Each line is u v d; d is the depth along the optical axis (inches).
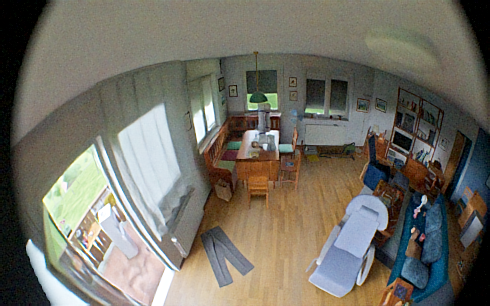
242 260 82.17
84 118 23.34
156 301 48.98
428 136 78.61
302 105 168.90
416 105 82.74
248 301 59.35
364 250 52.66
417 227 48.82
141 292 50.13
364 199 55.36
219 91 151.14
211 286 66.46
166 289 58.52
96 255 48.14
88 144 25.99
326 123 173.27
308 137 178.95
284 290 63.47
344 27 16.99
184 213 80.42
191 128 100.87
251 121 185.85
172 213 71.84
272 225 103.85
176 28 16.14
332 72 149.21
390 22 7.53
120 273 54.47
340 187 126.07
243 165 122.40
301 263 76.61
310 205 115.00
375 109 147.92
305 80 159.36
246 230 101.70
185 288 62.57
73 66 5.73
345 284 44.86
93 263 41.38
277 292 62.97
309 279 61.34
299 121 177.65
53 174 10.00
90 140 26.88
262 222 106.75
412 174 100.79
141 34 12.30
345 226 62.06
